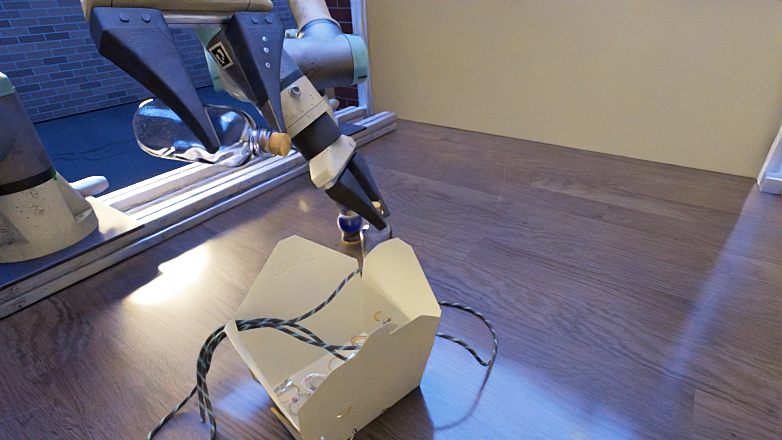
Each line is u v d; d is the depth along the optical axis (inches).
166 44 9.03
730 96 27.83
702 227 23.73
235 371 15.86
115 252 22.23
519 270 20.78
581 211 25.78
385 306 15.65
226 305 19.18
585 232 23.66
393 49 41.10
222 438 13.52
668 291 19.06
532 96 35.36
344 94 103.97
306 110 16.31
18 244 19.37
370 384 12.30
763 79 26.51
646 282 19.67
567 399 14.37
